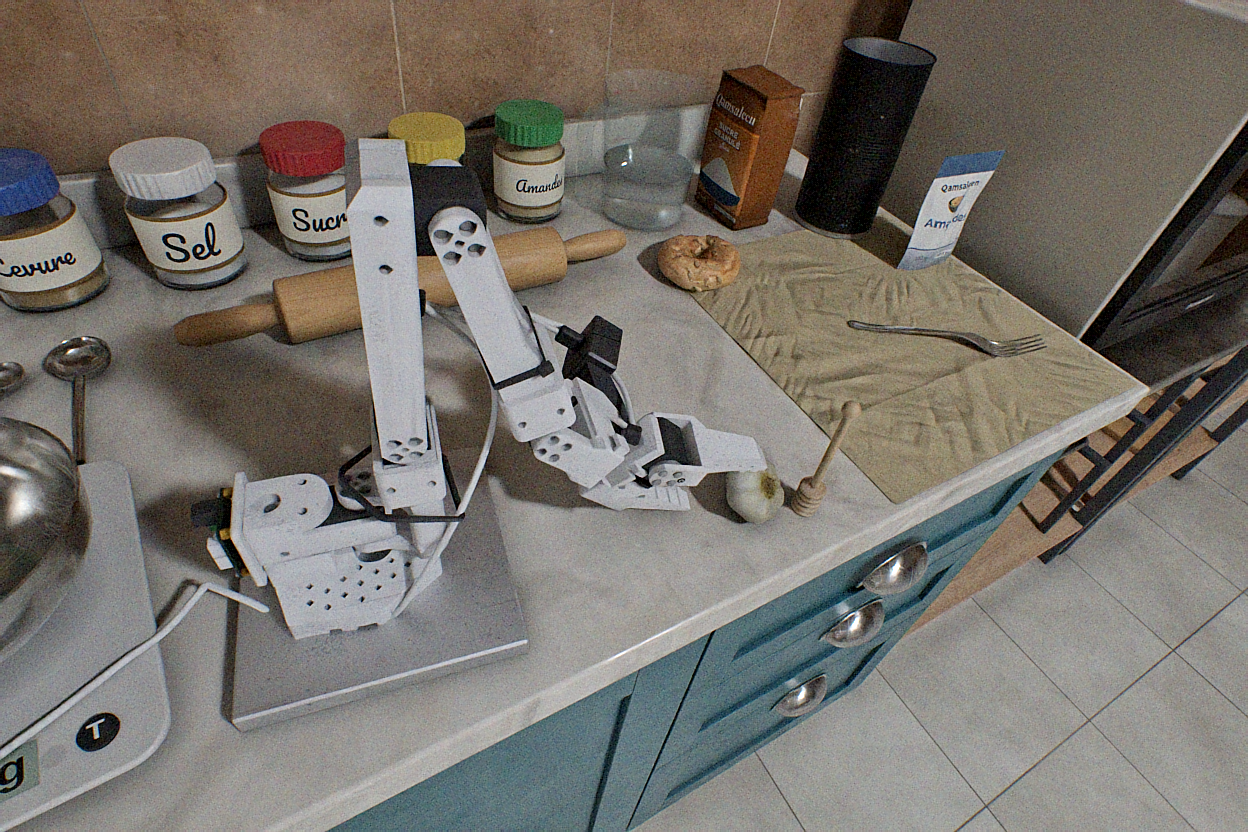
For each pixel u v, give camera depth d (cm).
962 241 87.3
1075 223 74.6
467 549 42.8
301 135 60.5
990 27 76.7
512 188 72.0
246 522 34.0
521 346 29.7
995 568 137.2
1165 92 64.3
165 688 34.8
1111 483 140.0
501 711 37.5
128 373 52.6
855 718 127.7
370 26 64.0
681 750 80.0
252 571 35.1
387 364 28.0
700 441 42.0
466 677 38.6
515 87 75.2
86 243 56.2
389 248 24.3
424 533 37.5
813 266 75.3
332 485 37.5
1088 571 159.1
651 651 42.7
